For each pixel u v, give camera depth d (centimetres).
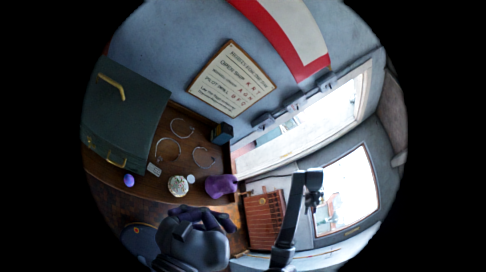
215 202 38.6
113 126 10.4
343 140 100.5
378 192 41.4
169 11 12.7
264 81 40.8
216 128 53.0
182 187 27.1
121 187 15.1
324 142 107.2
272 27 19.2
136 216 48.9
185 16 16.6
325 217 205.7
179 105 43.3
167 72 30.9
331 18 15.3
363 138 80.1
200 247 7.7
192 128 47.9
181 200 29.3
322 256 40.3
